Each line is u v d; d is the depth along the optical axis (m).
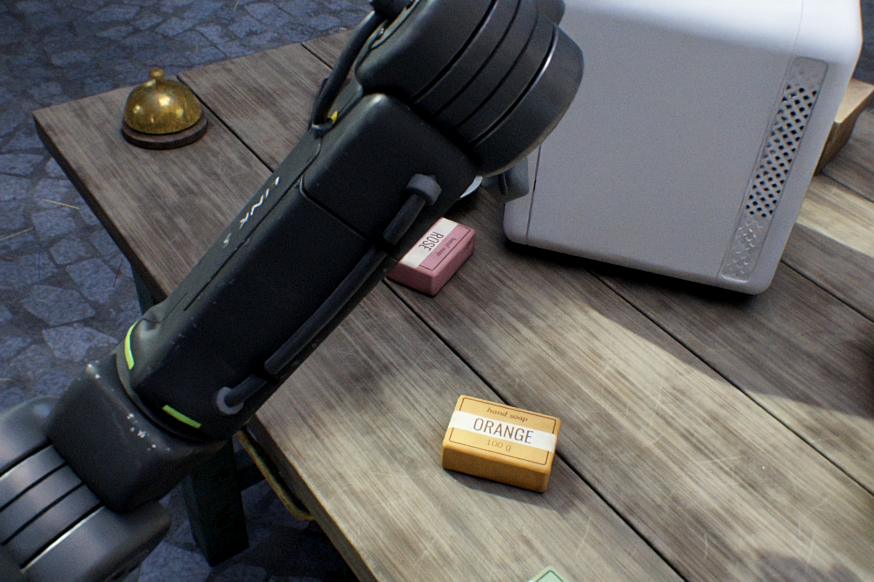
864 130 1.054
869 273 0.848
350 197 0.341
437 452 0.656
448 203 0.347
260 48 2.799
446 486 0.634
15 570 0.363
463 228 0.816
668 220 0.753
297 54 1.114
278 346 0.373
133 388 0.378
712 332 0.772
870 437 0.692
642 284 0.816
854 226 0.904
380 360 0.724
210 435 0.394
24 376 1.720
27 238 2.032
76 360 1.757
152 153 0.929
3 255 1.977
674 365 0.739
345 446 0.656
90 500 0.393
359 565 0.599
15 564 0.367
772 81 0.654
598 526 0.616
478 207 0.891
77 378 0.386
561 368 0.729
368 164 0.335
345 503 0.618
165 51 2.743
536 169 0.760
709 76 0.665
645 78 0.680
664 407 0.703
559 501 0.630
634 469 0.655
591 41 0.674
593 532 0.612
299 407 0.681
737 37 0.642
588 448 0.667
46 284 1.921
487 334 0.754
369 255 0.348
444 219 0.825
